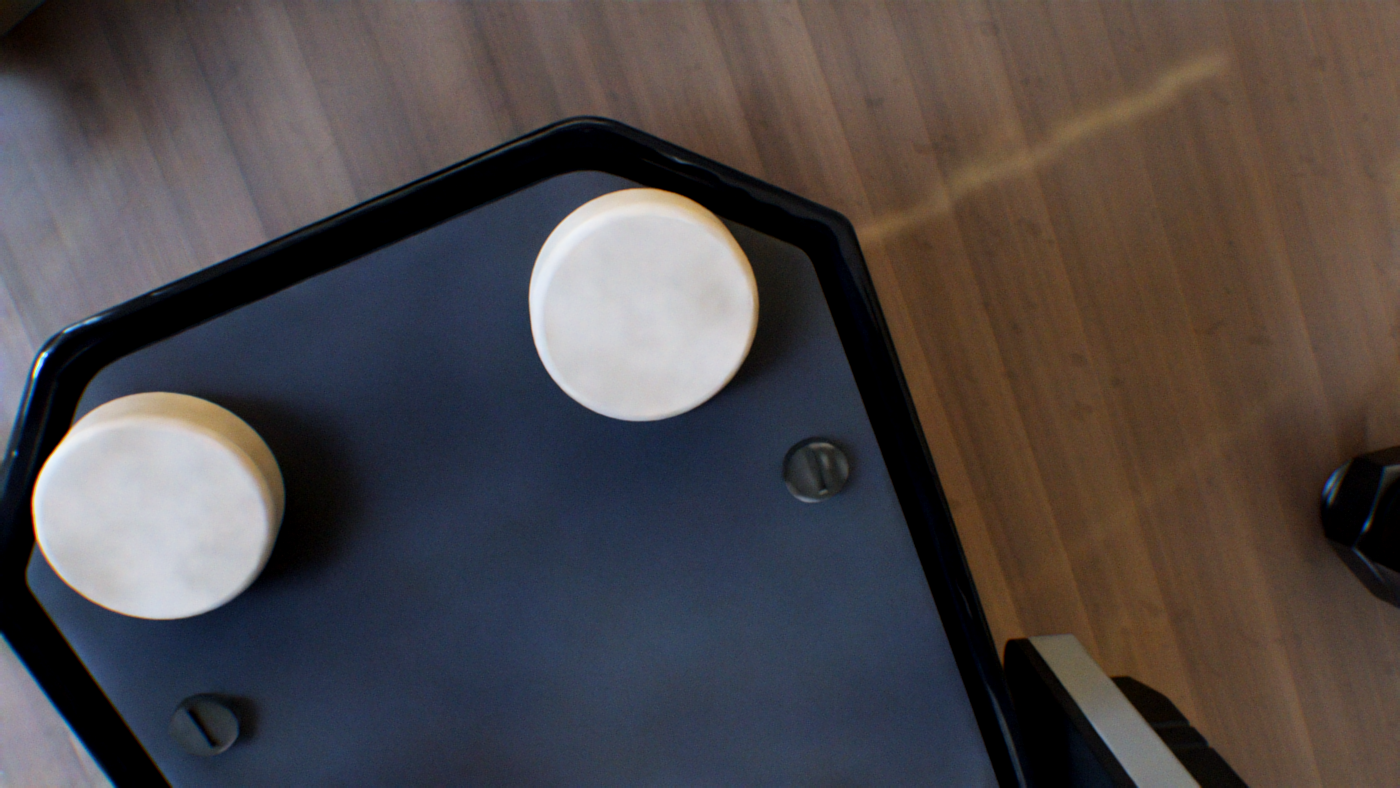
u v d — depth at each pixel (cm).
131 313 7.9
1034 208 15.5
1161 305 15.7
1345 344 15.9
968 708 10.5
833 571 9.7
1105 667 16.3
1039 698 12.0
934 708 10.4
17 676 15.5
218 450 8.0
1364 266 15.8
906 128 15.2
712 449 9.1
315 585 9.0
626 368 8.3
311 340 8.3
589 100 15.0
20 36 14.5
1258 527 16.2
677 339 8.2
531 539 9.1
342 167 14.9
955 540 9.7
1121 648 16.3
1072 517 16.0
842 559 9.7
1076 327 15.7
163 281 15.0
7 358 15.0
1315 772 16.7
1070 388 15.8
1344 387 16.0
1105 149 15.4
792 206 8.4
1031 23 15.1
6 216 14.8
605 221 7.8
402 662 9.4
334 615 9.1
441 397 8.6
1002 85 15.2
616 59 14.9
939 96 15.2
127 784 9.3
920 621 10.0
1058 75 15.2
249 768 9.5
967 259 15.5
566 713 9.8
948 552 9.7
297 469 8.6
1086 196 15.5
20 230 14.8
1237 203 15.6
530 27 14.8
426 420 8.6
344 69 14.8
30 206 14.8
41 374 8.0
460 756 9.8
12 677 15.5
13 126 14.6
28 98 14.6
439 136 14.9
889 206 15.3
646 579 9.4
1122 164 15.4
